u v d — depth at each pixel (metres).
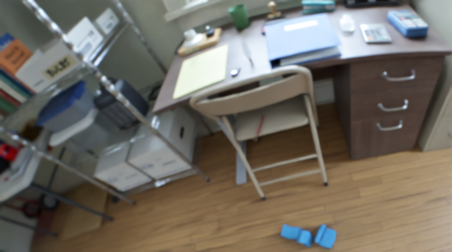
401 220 1.260
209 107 0.710
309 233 1.190
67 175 1.272
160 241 1.216
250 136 0.962
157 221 1.269
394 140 1.271
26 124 0.679
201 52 0.760
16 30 0.397
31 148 0.577
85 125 0.687
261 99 0.757
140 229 1.247
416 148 1.444
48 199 1.227
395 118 1.091
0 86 0.351
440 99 1.036
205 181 1.375
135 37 0.752
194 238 1.226
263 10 0.899
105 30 0.546
